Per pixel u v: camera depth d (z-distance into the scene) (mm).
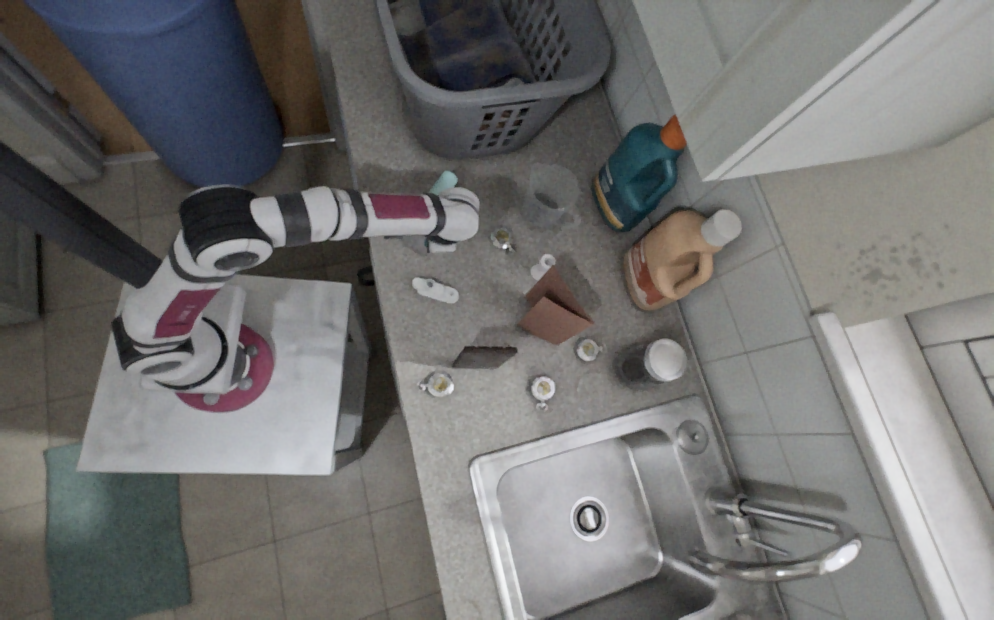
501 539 840
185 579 1478
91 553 1452
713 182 874
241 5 2066
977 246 523
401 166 1000
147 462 857
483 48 997
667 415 961
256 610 1497
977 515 648
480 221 1001
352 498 1634
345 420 1555
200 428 887
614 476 1081
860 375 673
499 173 1040
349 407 1568
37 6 1099
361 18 1080
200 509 1541
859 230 643
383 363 1774
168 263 486
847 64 317
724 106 414
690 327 1019
